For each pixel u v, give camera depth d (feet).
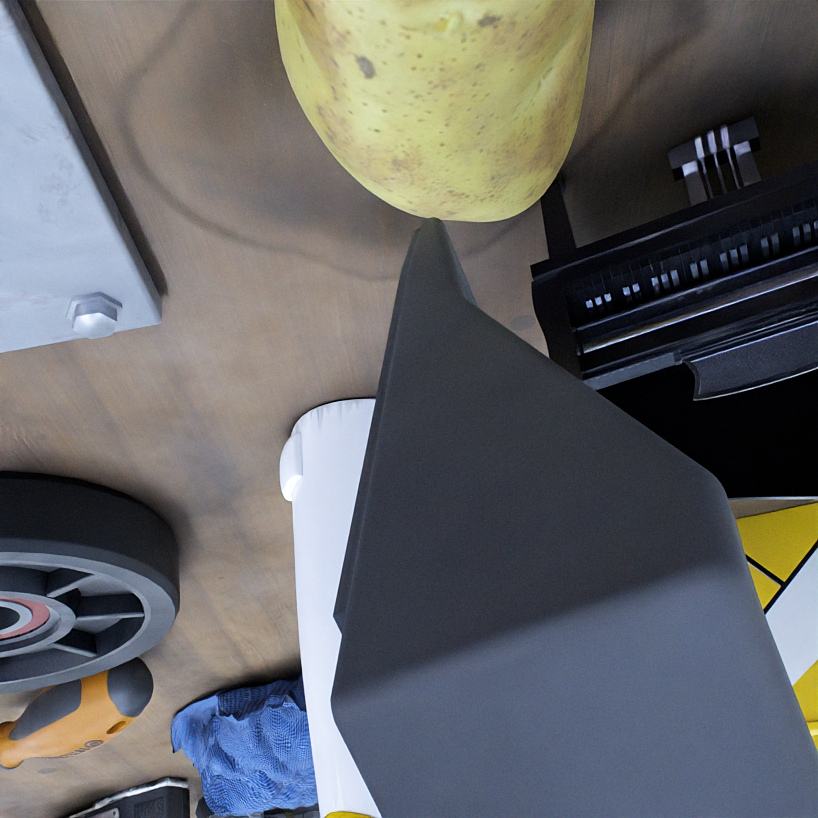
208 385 1.102
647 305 0.866
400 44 0.549
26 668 1.481
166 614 1.366
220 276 0.959
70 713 1.633
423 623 0.187
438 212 0.686
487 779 0.182
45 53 0.738
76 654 1.475
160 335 1.019
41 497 1.182
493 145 0.639
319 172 0.867
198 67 0.764
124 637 1.433
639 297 0.865
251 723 1.986
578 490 0.199
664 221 0.840
